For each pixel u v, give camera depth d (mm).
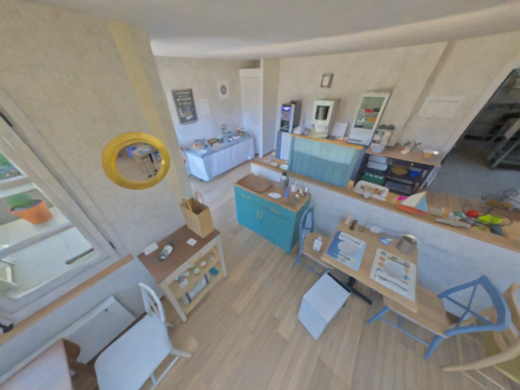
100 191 1227
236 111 4929
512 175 4215
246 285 2193
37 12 839
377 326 1846
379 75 3437
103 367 1322
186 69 3512
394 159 3265
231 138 4696
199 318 1922
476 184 3947
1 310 1096
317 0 734
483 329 1247
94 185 1190
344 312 1944
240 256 2533
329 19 1022
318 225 2472
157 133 1375
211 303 2037
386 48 3110
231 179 4349
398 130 3503
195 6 764
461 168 4547
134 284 1714
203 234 1708
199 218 1583
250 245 2687
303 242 2008
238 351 1698
